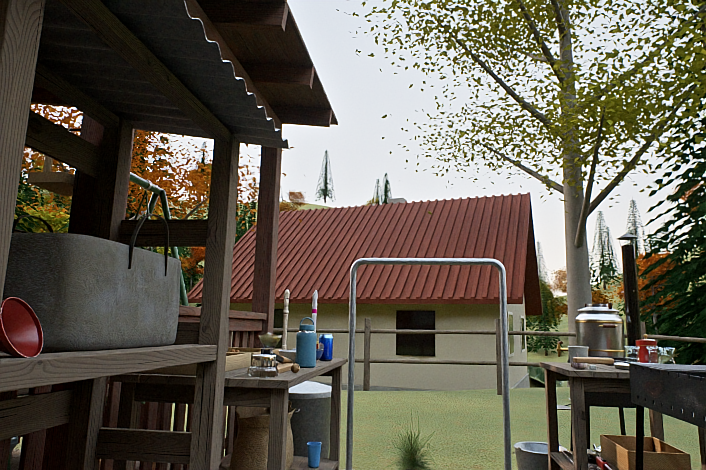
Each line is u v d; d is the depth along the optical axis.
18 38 0.703
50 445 1.500
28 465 1.409
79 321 0.942
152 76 1.102
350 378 3.184
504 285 3.160
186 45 1.041
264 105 3.259
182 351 1.186
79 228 1.615
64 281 0.936
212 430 1.344
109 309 1.013
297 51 2.861
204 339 1.391
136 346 1.118
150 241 1.519
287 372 1.734
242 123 1.426
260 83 3.056
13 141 0.694
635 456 2.085
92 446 1.407
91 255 0.975
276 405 1.508
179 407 2.275
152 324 1.169
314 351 1.961
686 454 2.062
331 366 2.170
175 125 1.545
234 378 1.513
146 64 1.052
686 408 1.533
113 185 1.514
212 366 1.375
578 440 2.050
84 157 1.469
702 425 1.445
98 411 1.434
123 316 1.062
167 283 1.232
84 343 0.951
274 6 2.426
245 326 2.993
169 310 1.246
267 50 2.896
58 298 0.930
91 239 0.977
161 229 1.521
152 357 1.056
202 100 1.296
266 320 3.303
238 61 2.806
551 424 2.495
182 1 0.882
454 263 3.230
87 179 1.642
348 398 3.166
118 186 1.529
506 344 3.097
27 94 0.719
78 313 0.942
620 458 2.165
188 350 1.216
